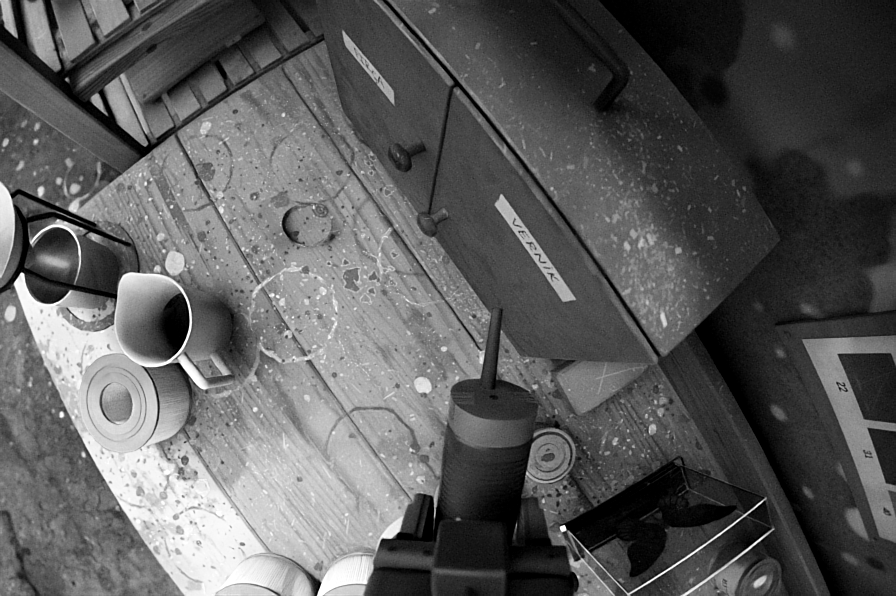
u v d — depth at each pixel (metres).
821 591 0.411
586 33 0.205
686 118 0.245
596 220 0.229
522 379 0.514
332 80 0.549
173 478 0.462
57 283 0.350
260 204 0.518
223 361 0.461
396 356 0.506
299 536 0.466
